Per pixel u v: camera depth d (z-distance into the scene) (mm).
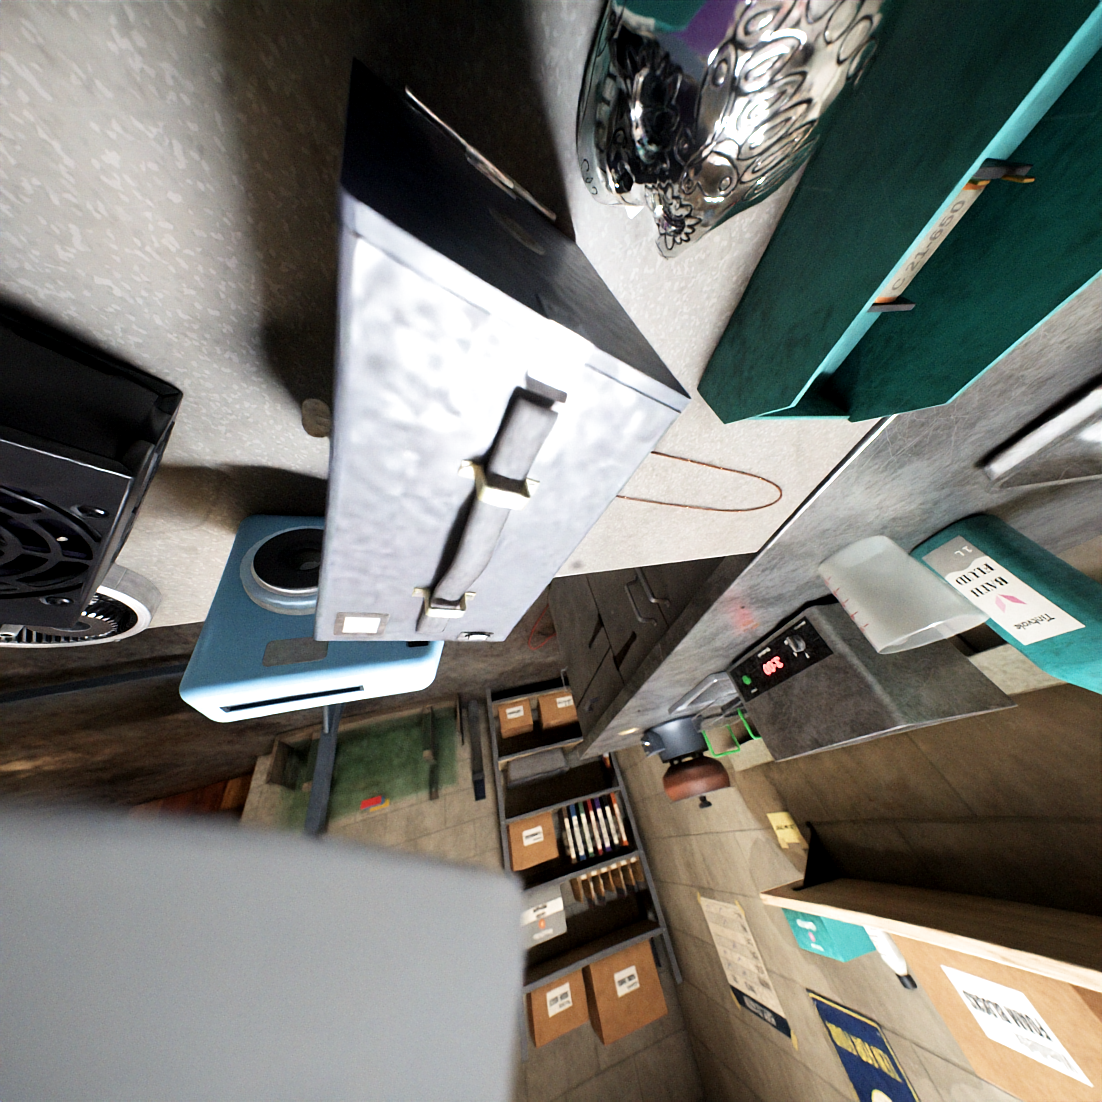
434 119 147
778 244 200
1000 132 135
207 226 158
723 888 1824
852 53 115
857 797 1120
